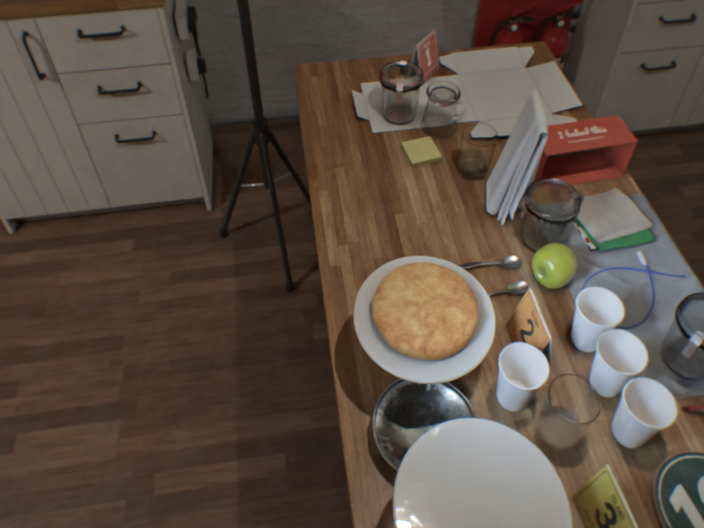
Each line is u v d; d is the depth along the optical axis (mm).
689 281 1141
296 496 1810
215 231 2510
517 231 1230
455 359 911
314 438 1927
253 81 1899
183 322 2217
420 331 907
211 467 1868
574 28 2900
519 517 763
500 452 818
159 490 1823
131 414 1983
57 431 1946
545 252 1097
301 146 2862
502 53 1637
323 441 1920
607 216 1237
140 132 2249
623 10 2390
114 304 2271
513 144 1187
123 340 2168
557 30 2618
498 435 833
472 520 761
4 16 1858
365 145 1409
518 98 1522
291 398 2018
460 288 961
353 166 1361
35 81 2041
